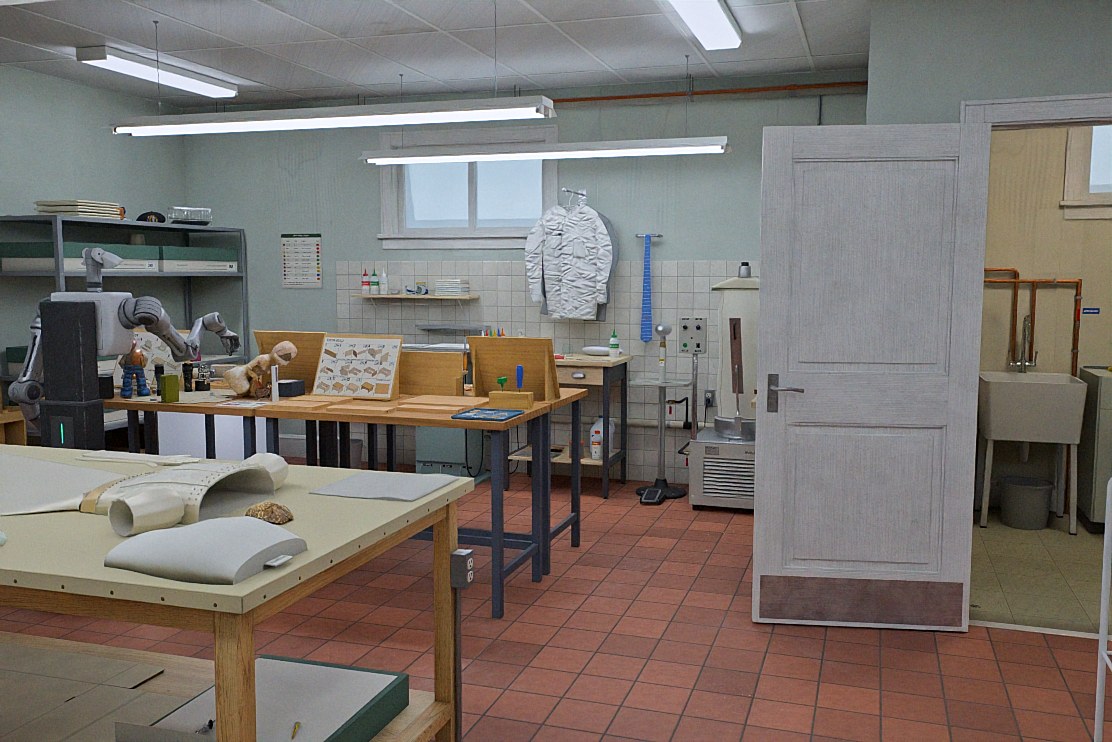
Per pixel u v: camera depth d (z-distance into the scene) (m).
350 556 2.285
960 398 3.861
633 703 3.299
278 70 6.221
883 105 3.950
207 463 2.526
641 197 6.621
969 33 3.829
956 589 3.937
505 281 6.980
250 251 7.625
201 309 7.818
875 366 3.895
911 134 3.781
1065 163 5.806
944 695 3.383
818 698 3.347
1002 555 5.055
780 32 5.197
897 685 3.458
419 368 4.836
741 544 5.228
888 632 3.963
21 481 2.783
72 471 2.923
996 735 3.095
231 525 2.007
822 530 3.977
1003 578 4.675
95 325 4.190
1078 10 3.708
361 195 7.278
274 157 7.477
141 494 2.233
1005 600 4.362
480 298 7.053
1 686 2.956
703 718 3.194
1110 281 5.799
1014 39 3.783
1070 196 5.809
